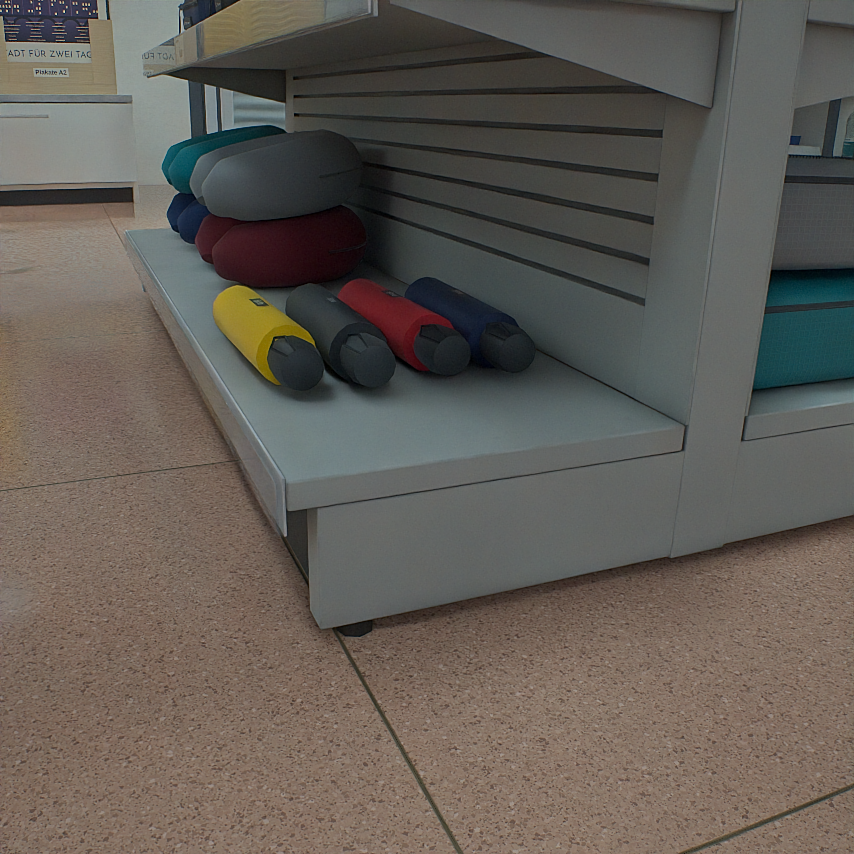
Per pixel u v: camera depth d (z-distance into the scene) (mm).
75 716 520
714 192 604
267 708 534
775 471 723
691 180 625
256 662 579
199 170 1189
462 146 966
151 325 1453
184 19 1384
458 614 641
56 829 436
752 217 622
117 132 3145
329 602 590
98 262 2023
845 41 621
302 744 504
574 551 663
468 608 649
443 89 995
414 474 581
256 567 699
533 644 606
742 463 704
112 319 1488
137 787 467
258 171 1035
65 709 526
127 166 3198
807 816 456
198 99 3996
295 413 668
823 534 776
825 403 723
